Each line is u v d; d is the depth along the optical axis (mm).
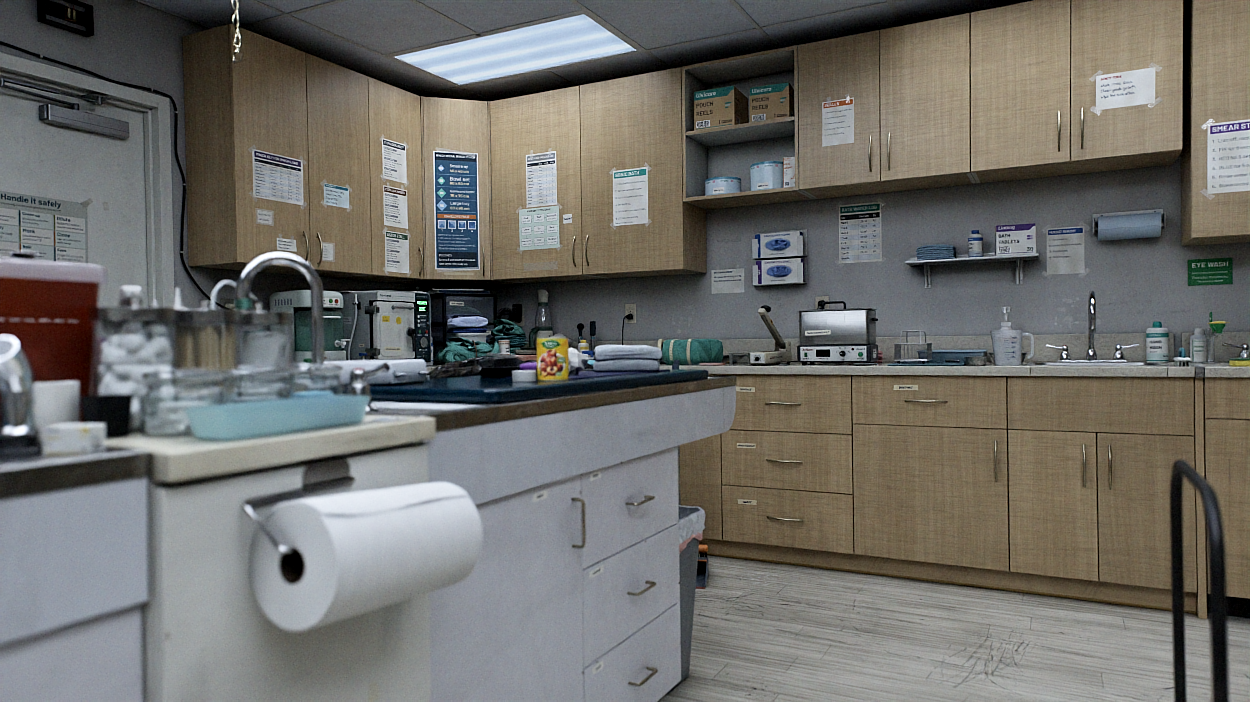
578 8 3772
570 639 1807
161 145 3728
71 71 3413
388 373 1895
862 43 3881
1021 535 3338
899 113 3808
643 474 2132
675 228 4334
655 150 4381
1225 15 3255
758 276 4394
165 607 962
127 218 3679
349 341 4282
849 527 3651
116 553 932
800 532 3753
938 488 3479
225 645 1030
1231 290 3523
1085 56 3468
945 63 3716
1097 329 3746
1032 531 3320
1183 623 1435
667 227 4355
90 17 3451
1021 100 3578
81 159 3514
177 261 3799
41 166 3380
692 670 2616
